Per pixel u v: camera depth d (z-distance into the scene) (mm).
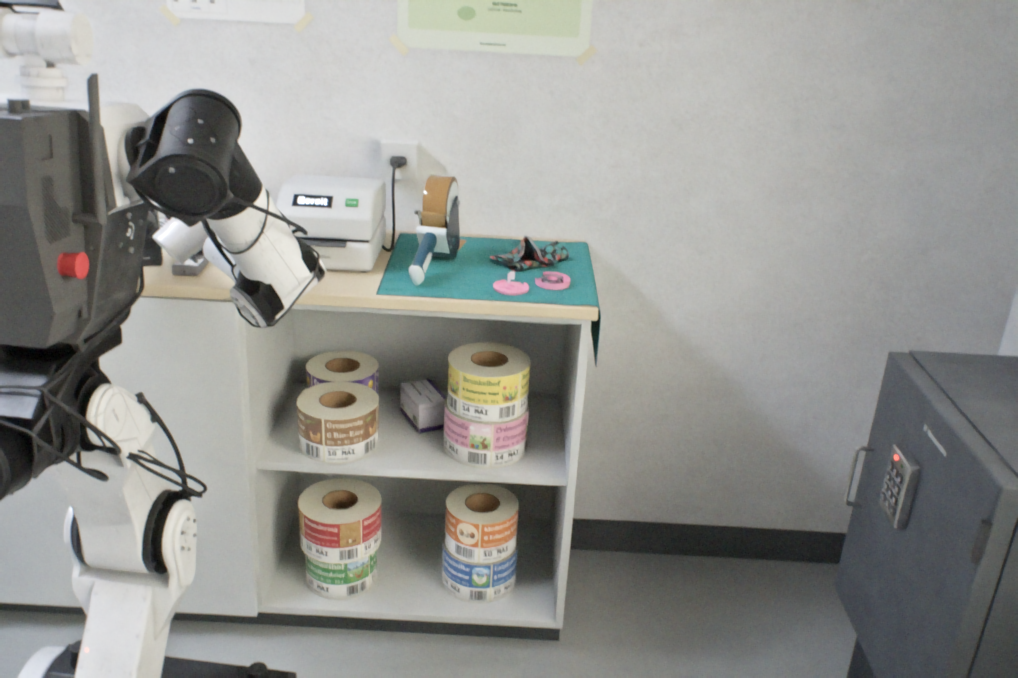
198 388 1969
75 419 1306
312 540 2182
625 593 2469
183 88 2160
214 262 1538
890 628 1751
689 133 2175
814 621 2406
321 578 2227
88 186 1194
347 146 2204
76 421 1307
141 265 1375
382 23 2094
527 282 1990
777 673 2232
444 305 1881
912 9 2058
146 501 1567
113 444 1299
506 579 2263
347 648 2237
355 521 2158
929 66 2104
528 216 2261
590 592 2466
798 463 2511
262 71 2141
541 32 2091
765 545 2611
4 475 1169
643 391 2438
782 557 2626
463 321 2359
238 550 2128
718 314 2349
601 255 2295
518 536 2507
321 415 2059
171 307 1898
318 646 2238
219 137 1203
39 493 2080
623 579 2521
